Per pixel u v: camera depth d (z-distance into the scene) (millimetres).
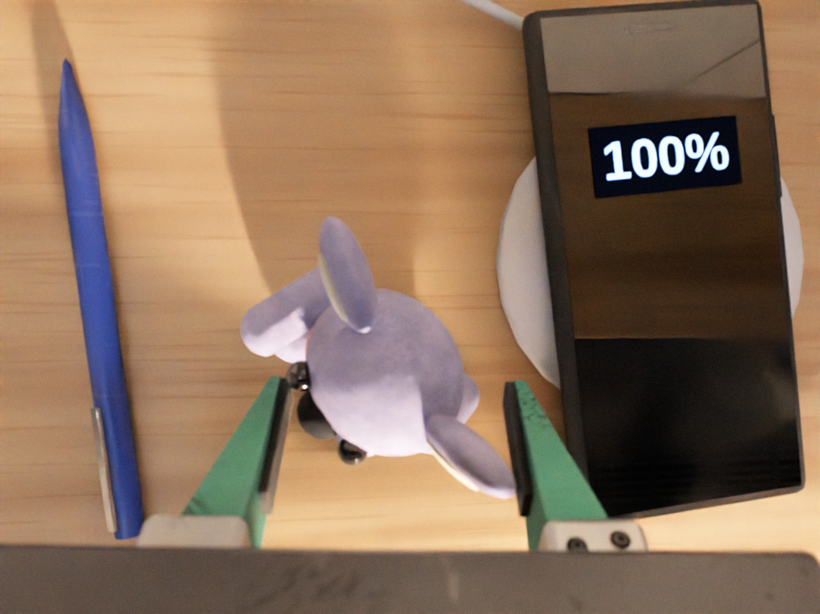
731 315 199
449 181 209
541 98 192
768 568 92
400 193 208
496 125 211
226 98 201
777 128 221
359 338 138
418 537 211
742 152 198
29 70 195
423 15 207
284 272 205
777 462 202
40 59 195
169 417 202
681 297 198
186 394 202
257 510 131
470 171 210
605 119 194
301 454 207
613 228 195
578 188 193
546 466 133
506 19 204
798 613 87
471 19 209
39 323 197
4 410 197
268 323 164
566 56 192
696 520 221
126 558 91
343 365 137
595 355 195
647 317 197
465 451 131
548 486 128
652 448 198
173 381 202
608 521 118
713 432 200
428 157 209
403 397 136
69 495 199
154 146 200
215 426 204
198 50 200
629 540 115
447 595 88
